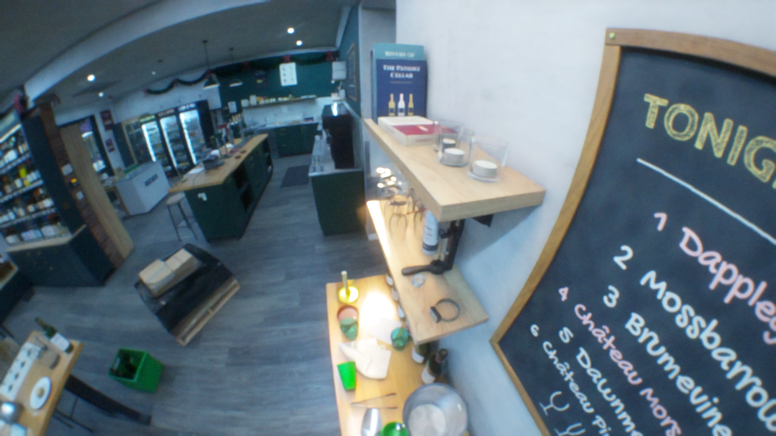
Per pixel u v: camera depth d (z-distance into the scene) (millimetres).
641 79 132
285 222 3252
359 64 2006
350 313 1034
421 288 588
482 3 343
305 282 2286
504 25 313
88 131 3108
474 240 548
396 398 693
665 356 112
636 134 155
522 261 383
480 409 527
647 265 153
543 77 273
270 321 1838
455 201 277
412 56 623
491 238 477
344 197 2769
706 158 86
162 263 1567
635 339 154
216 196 2445
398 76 631
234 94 5195
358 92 2293
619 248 190
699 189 96
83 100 2419
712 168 81
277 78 5340
